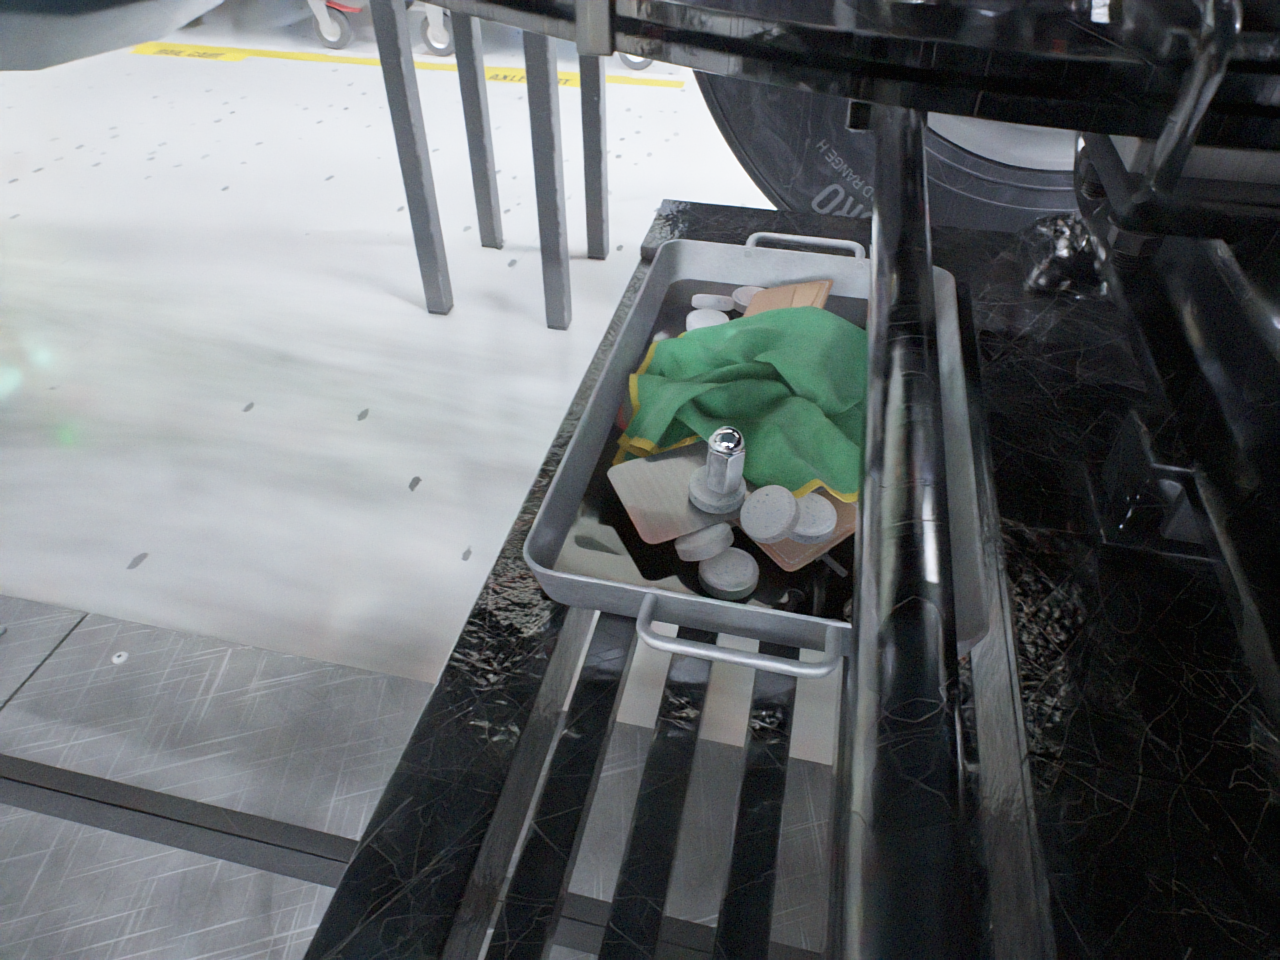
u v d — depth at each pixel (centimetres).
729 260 77.6
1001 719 48.5
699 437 57.5
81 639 95.2
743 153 117.6
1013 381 67.5
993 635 52.8
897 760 28.8
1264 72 52.2
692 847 77.6
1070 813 40.7
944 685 31.4
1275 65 51.5
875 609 34.3
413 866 40.0
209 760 84.1
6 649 94.2
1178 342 58.5
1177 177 55.1
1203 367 55.9
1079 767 42.5
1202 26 50.5
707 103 114.8
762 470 55.1
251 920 72.8
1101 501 54.8
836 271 76.0
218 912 73.3
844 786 30.0
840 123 110.8
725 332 67.4
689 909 73.5
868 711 30.9
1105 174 61.1
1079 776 42.2
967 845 27.6
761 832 40.2
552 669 49.8
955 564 51.2
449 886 39.3
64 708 88.5
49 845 77.7
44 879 75.4
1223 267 49.5
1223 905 37.5
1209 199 54.2
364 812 80.1
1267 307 44.3
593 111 144.7
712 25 57.3
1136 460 51.0
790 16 57.2
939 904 25.3
